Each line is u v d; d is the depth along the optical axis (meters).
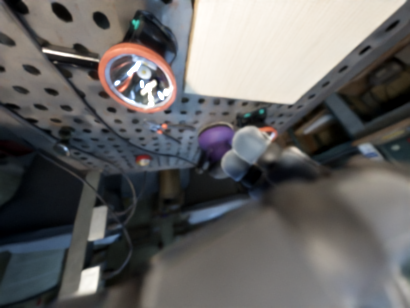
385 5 0.192
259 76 0.261
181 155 0.568
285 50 0.224
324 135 1.942
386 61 1.106
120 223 0.459
